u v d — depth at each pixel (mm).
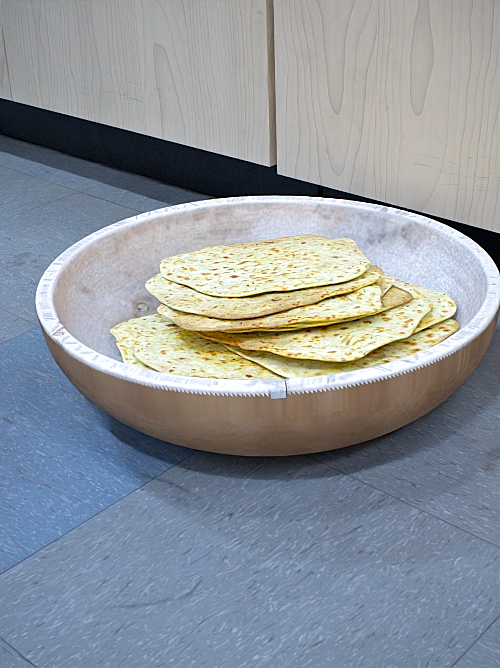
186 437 782
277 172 1204
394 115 1056
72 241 1310
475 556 743
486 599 702
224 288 903
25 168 1584
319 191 1301
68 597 719
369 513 793
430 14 980
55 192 1480
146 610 705
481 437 881
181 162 1459
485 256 938
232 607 705
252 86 1183
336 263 944
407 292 932
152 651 670
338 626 685
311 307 866
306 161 1165
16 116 1707
